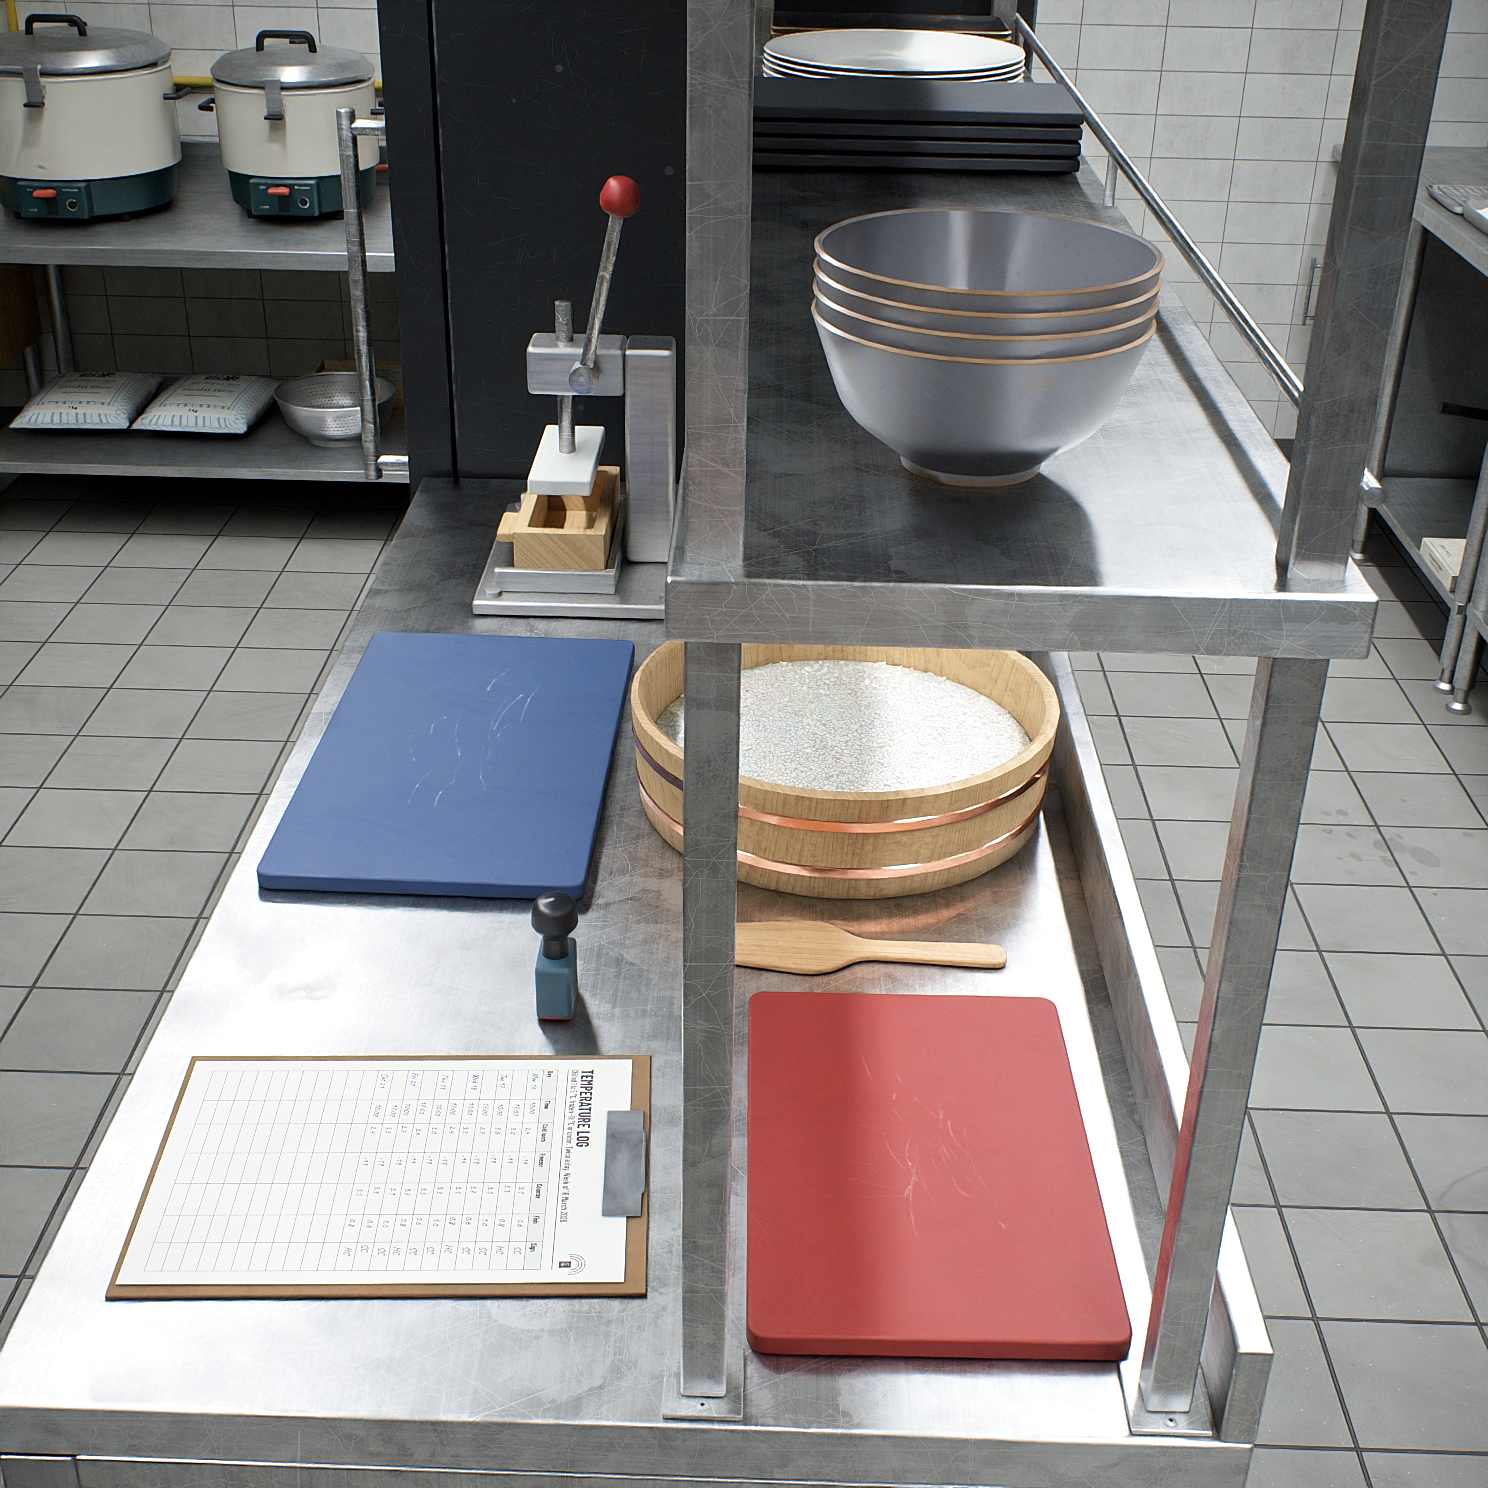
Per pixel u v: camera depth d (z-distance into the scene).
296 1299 1.103
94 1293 1.104
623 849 1.548
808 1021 1.323
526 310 2.206
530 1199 1.175
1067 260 0.922
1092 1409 1.041
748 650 1.736
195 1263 1.121
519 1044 1.318
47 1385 1.043
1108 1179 1.206
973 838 1.491
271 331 4.838
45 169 4.107
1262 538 0.837
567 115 2.100
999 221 0.934
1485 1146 2.611
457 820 1.555
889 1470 1.037
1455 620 3.765
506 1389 1.046
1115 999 1.353
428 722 1.705
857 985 1.387
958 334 0.809
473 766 1.635
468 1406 1.036
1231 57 4.460
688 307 0.751
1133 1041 1.284
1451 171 4.247
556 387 1.939
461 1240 1.143
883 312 0.822
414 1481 1.052
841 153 1.508
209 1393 1.040
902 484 0.889
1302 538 0.790
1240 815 0.865
